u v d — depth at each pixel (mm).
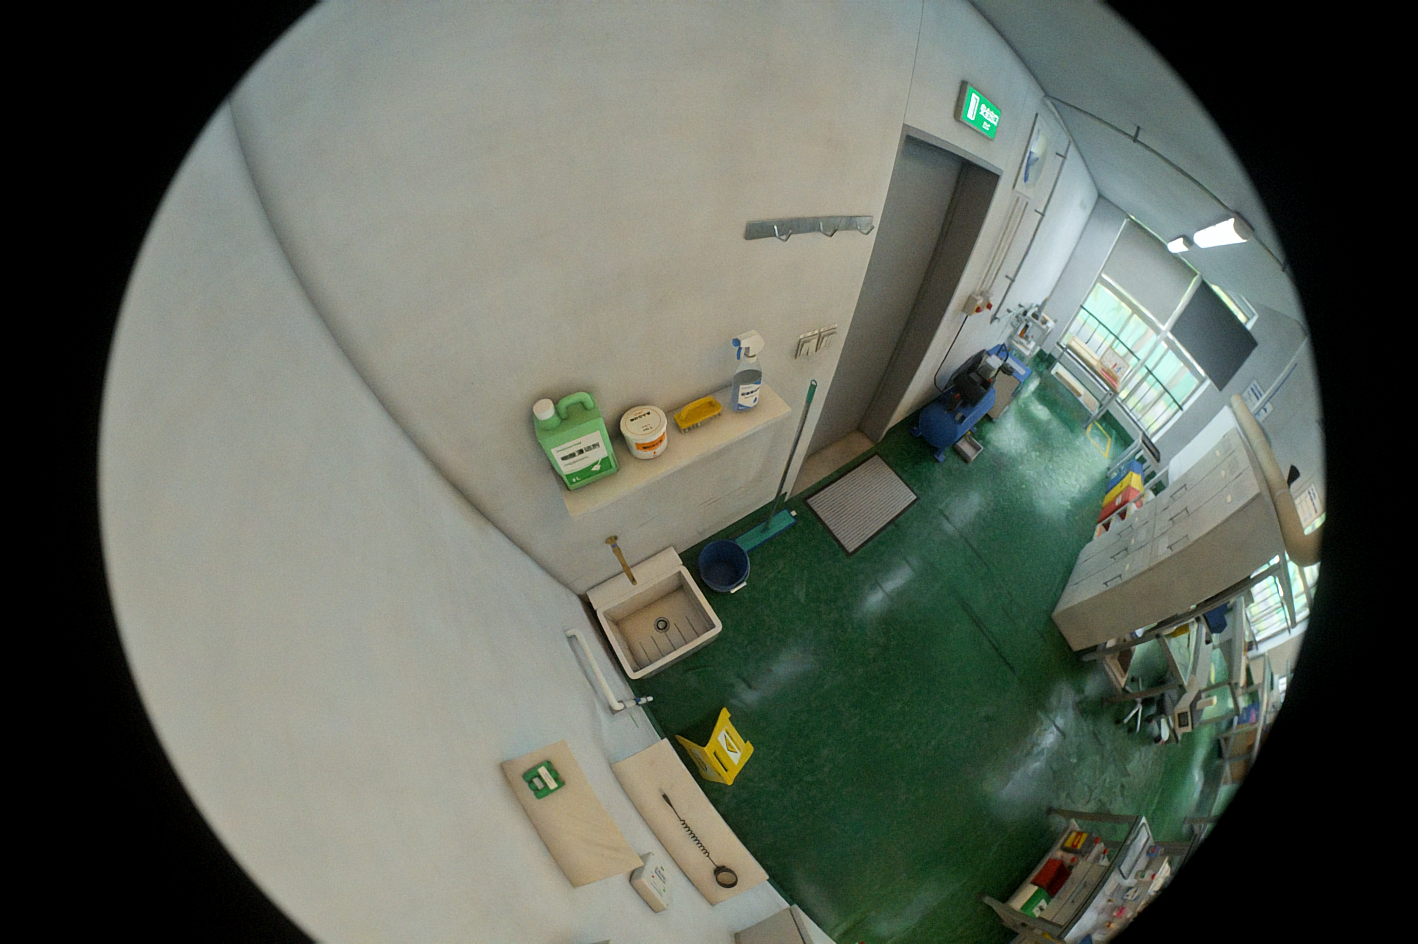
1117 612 1183
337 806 86
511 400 692
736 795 1315
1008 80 448
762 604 1915
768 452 1601
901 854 1012
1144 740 885
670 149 463
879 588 1953
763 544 2123
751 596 1941
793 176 615
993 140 672
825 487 2353
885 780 1304
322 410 297
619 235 558
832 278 951
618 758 770
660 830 584
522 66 233
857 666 1696
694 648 1564
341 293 314
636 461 924
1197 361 1349
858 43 349
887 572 2009
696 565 2044
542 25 188
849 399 2171
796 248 795
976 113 555
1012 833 903
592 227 518
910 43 349
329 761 110
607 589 1634
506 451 782
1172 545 808
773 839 1158
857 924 755
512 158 347
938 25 290
